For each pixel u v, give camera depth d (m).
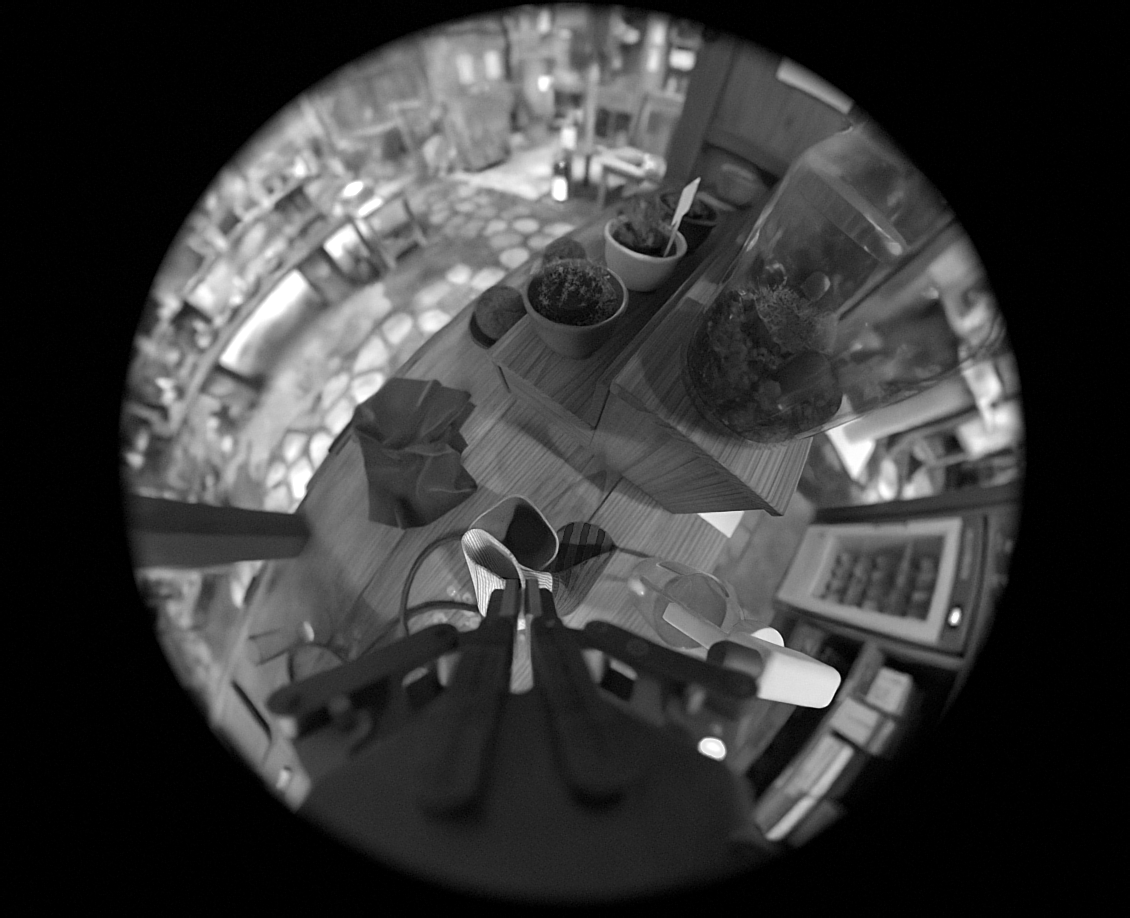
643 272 0.224
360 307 1.377
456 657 0.067
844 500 1.164
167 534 0.082
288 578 0.251
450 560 0.275
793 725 0.684
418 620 0.255
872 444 1.251
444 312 1.358
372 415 0.301
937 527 0.443
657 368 0.149
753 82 0.177
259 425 1.150
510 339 0.249
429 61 0.710
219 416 1.001
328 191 1.606
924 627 0.333
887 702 0.314
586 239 0.412
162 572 0.440
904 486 1.213
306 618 0.240
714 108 0.259
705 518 0.296
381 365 1.254
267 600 0.237
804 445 0.142
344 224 0.966
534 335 0.251
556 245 0.309
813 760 0.373
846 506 0.941
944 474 1.255
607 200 1.725
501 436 0.313
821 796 0.275
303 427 1.157
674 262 0.212
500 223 1.599
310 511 0.277
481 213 1.642
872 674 0.422
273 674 0.206
